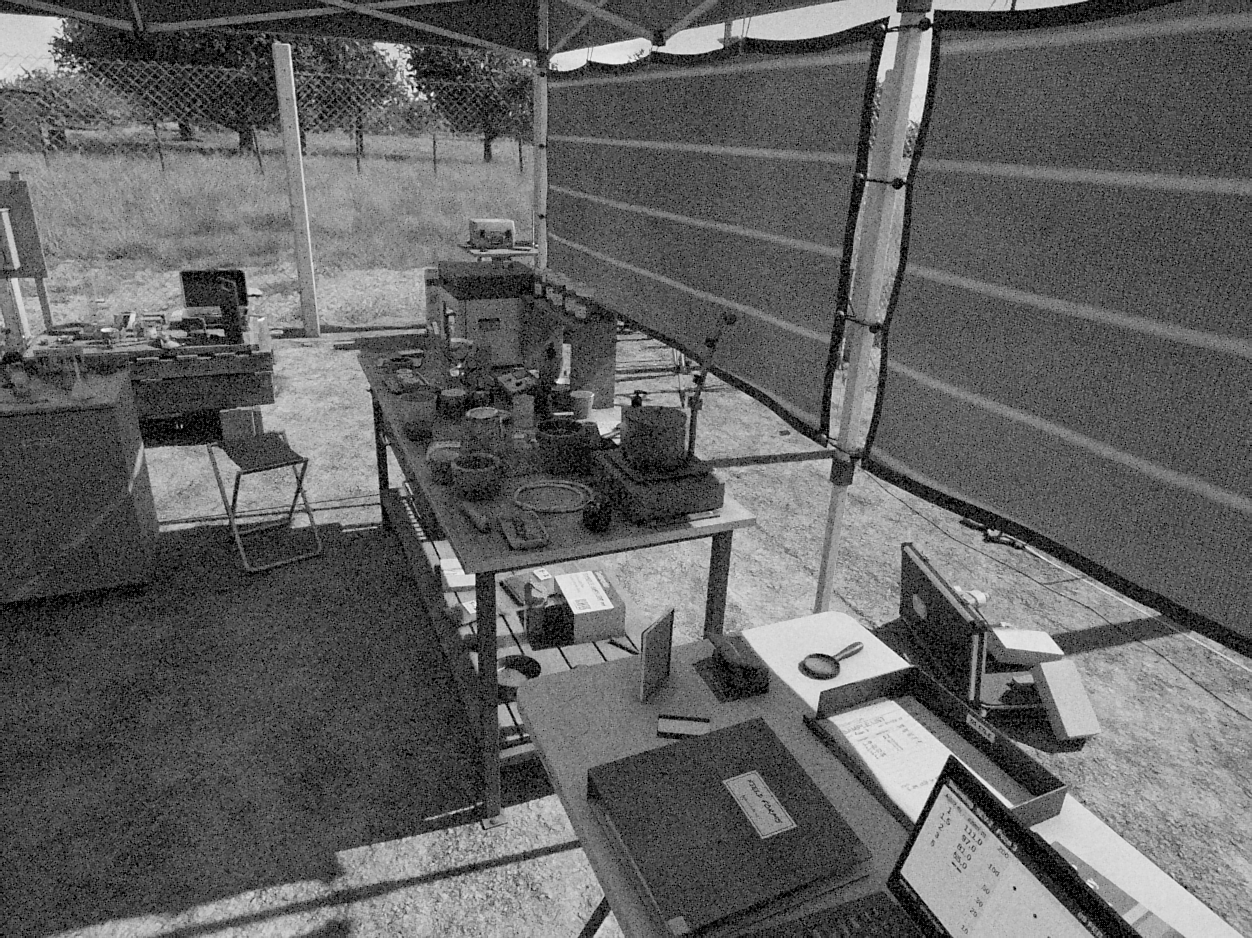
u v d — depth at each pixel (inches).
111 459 112.78
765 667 60.40
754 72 79.73
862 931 41.61
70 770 89.67
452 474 83.50
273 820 84.37
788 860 44.64
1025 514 56.87
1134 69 45.98
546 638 102.04
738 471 177.08
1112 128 47.39
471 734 97.46
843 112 69.48
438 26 128.37
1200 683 112.57
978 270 57.53
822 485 171.71
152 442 179.30
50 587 115.66
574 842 83.30
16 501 110.02
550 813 86.70
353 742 95.42
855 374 71.49
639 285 107.98
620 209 109.20
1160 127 44.80
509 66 1530.36
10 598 114.10
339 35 123.31
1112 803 91.20
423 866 79.90
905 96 63.18
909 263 64.52
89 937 71.70
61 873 77.57
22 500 110.26
